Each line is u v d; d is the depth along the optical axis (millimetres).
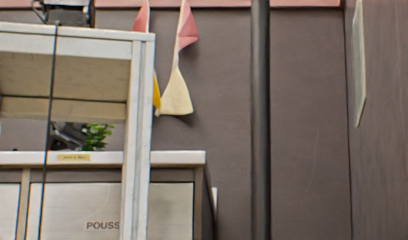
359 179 2518
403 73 1719
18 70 1832
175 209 2209
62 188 2225
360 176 2491
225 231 2723
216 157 2803
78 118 1971
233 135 2829
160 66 2907
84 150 2644
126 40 1710
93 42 1695
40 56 1681
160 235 2187
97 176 2234
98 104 1977
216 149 2812
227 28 2956
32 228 2190
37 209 2206
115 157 2220
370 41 2248
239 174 2785
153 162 2217
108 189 2225
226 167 2793
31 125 2834
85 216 2201
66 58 1690
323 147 2818
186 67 2907
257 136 1665
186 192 2225
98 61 1703
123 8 2974
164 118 2846
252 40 1739
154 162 2217
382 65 2022
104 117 1970
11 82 1887
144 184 1617
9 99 1946
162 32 2949
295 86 2888
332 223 2735
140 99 1678
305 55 2926
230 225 2730
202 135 2828
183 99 2815
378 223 2102
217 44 2936
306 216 2742
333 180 2781
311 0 2974
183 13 2919
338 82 2894
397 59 1795
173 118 2846
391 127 1883
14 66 1814
